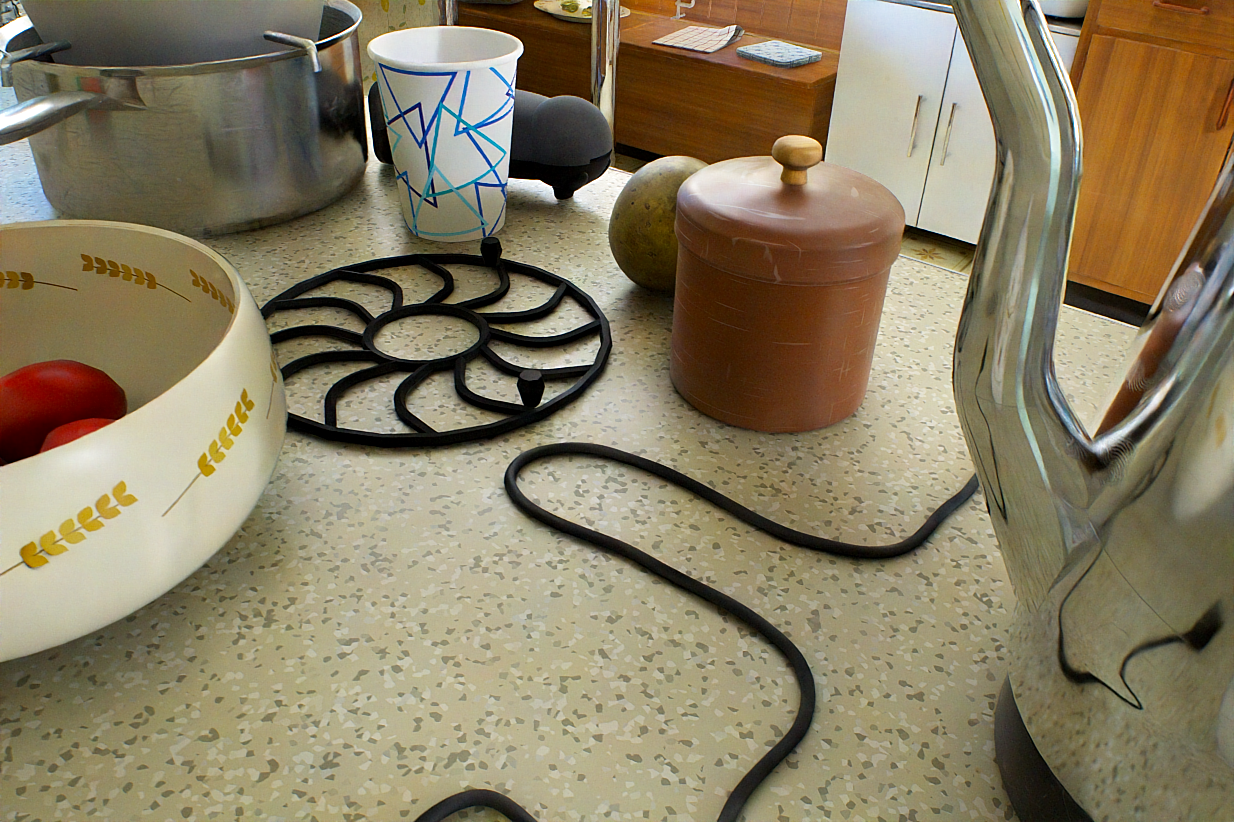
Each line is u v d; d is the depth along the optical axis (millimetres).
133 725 303
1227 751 205
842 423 456
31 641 285
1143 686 219
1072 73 2261
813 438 445
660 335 518
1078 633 238
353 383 466
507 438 437
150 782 287
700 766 299
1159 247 2304
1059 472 238
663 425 450
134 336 428
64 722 303
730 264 406
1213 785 210
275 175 599
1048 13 2347
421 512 393
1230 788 207
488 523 389
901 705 321
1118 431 233
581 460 426
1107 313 2532
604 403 463
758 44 3028
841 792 293
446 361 479
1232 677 201
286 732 304
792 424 443
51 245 401
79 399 378
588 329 512
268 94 573
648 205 513
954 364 241
